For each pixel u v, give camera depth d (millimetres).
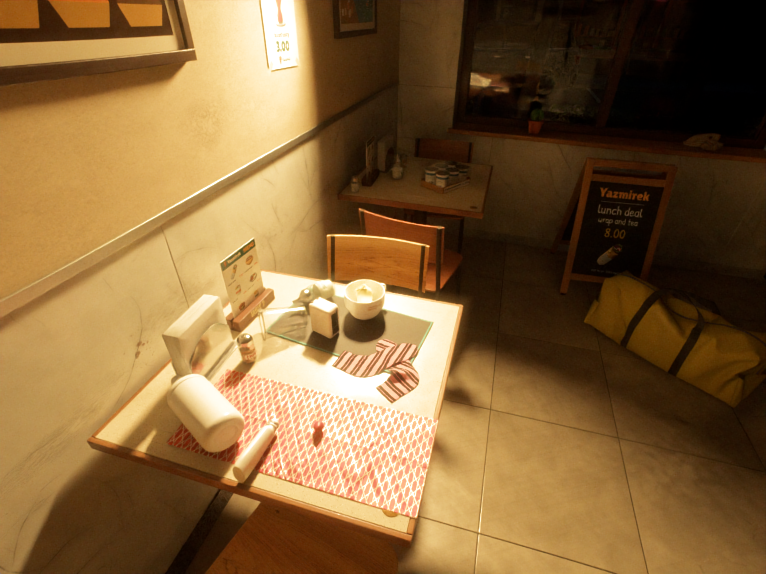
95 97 765
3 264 666
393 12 2398
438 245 1659
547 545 1383
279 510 1031
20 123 656
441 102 2755
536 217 3019
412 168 2340
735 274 2845
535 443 1714
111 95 794
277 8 1269
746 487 1573
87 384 850
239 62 1144
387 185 2109
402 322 1197
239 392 970
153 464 826
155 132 908
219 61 1066
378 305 1161
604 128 2740
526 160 2814
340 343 1117
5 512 739
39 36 649
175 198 1000
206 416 802
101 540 958
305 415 920
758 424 1817
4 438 714
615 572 1321
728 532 1435
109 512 966
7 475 730
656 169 2311
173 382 919
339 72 1807
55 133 708
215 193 1143
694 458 1668
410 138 2948
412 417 923
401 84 2762
